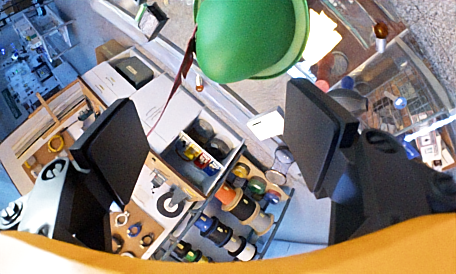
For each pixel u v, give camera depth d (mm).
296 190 2116
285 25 231
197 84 470
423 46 521
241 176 2180
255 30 218
